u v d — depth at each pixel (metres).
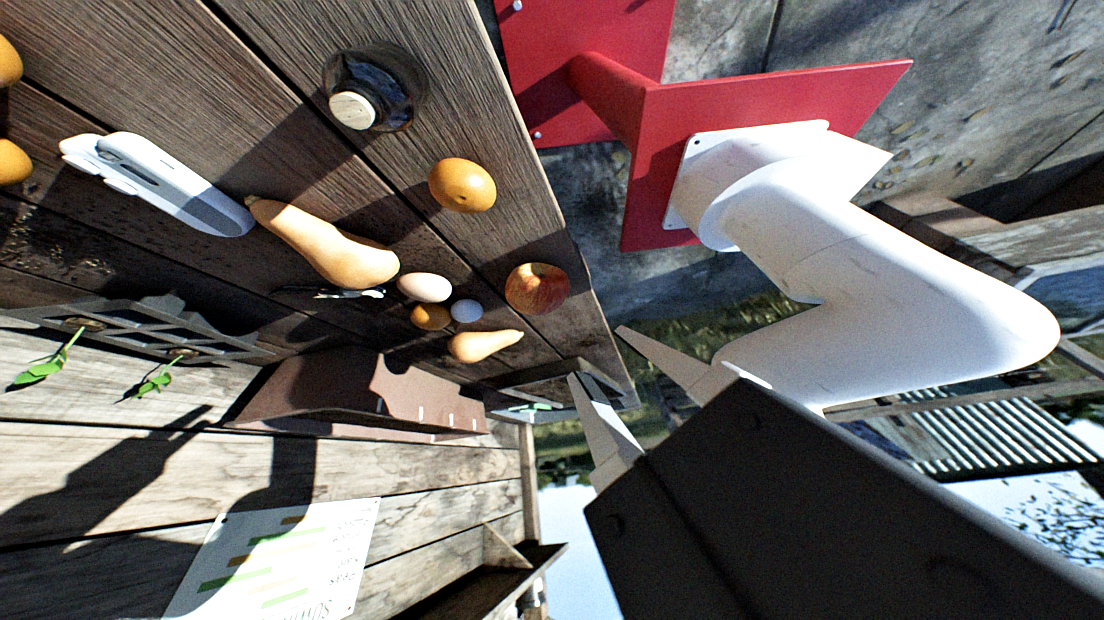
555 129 0.913
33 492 0.302
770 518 0.066
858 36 0.797
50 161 0.203
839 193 0.266
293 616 0.452
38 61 0.159
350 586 0.538
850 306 0.178
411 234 0.297
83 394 0.350
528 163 0.244
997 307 0.141
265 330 0.425
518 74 0.777
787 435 0.072
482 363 0.644
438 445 0.954
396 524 0.668
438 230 0.309
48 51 0.156
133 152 0.187
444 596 0.730
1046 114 1.075
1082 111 1.081
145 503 0.364
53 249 0.263
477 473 1.017
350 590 0.536
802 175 0.240
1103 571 0.145
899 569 0.050
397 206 0.266
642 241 0.389
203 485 0.414
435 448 0.869
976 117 1.052
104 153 0.184
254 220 0.256
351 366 0.463
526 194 0.271
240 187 0.234
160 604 0.349
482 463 1.066
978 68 0.906
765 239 0.232
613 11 0.690
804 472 0.066
